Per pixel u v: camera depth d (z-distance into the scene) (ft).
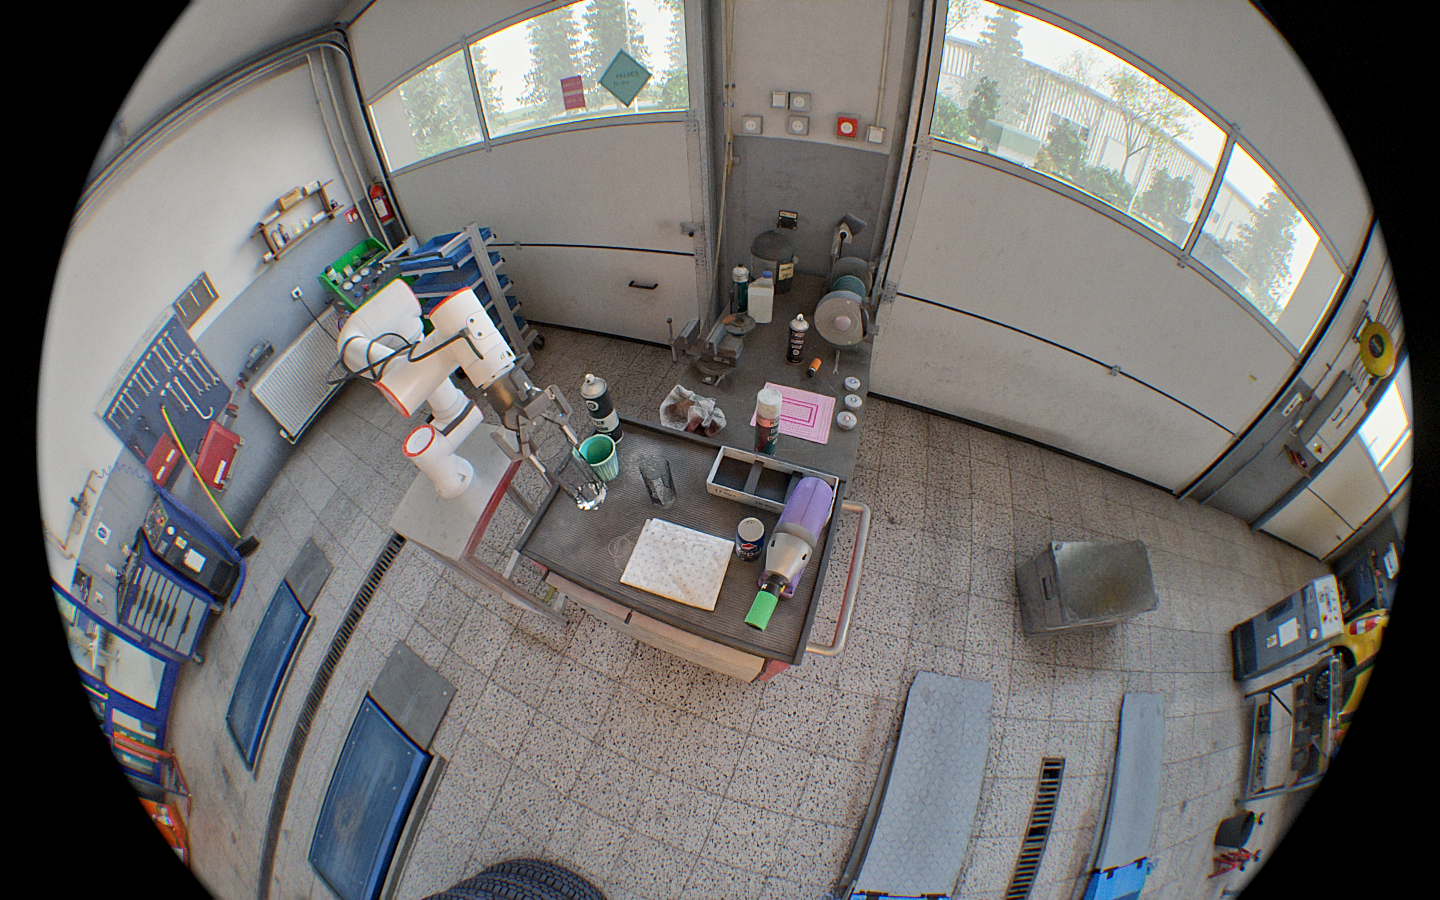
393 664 4.579
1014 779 3.425
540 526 2.945
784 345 4.923
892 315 6.483
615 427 3.324
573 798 3.727
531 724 4.364
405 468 7.217
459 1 3.289
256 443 6.194
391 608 5.242
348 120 5.690
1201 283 3.013
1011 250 4.681
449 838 2.931
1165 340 4.077
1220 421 4.105
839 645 2.392
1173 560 5.024
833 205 5.543
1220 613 3.825
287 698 3.560
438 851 2.720
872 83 3.836
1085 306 4.636
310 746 3.138
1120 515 5.955
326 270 6.514
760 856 3.265
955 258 5.218
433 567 5.829
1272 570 3.663
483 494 3.483
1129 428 5.654
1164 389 4.643
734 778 4.015
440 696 4.404
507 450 1.814
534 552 2.803
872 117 4.233
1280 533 3.902
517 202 7.070
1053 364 5.689
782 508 2.904
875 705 4.539
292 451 7.526
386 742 3.655
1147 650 4.061
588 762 4.092
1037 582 4.852
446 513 3.337
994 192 4.172
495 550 6.112
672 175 5.811
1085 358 5.268
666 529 2.921
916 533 6.197
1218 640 3.471
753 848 3.348
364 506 6.558
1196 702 2.914
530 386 1.845
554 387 1.976
